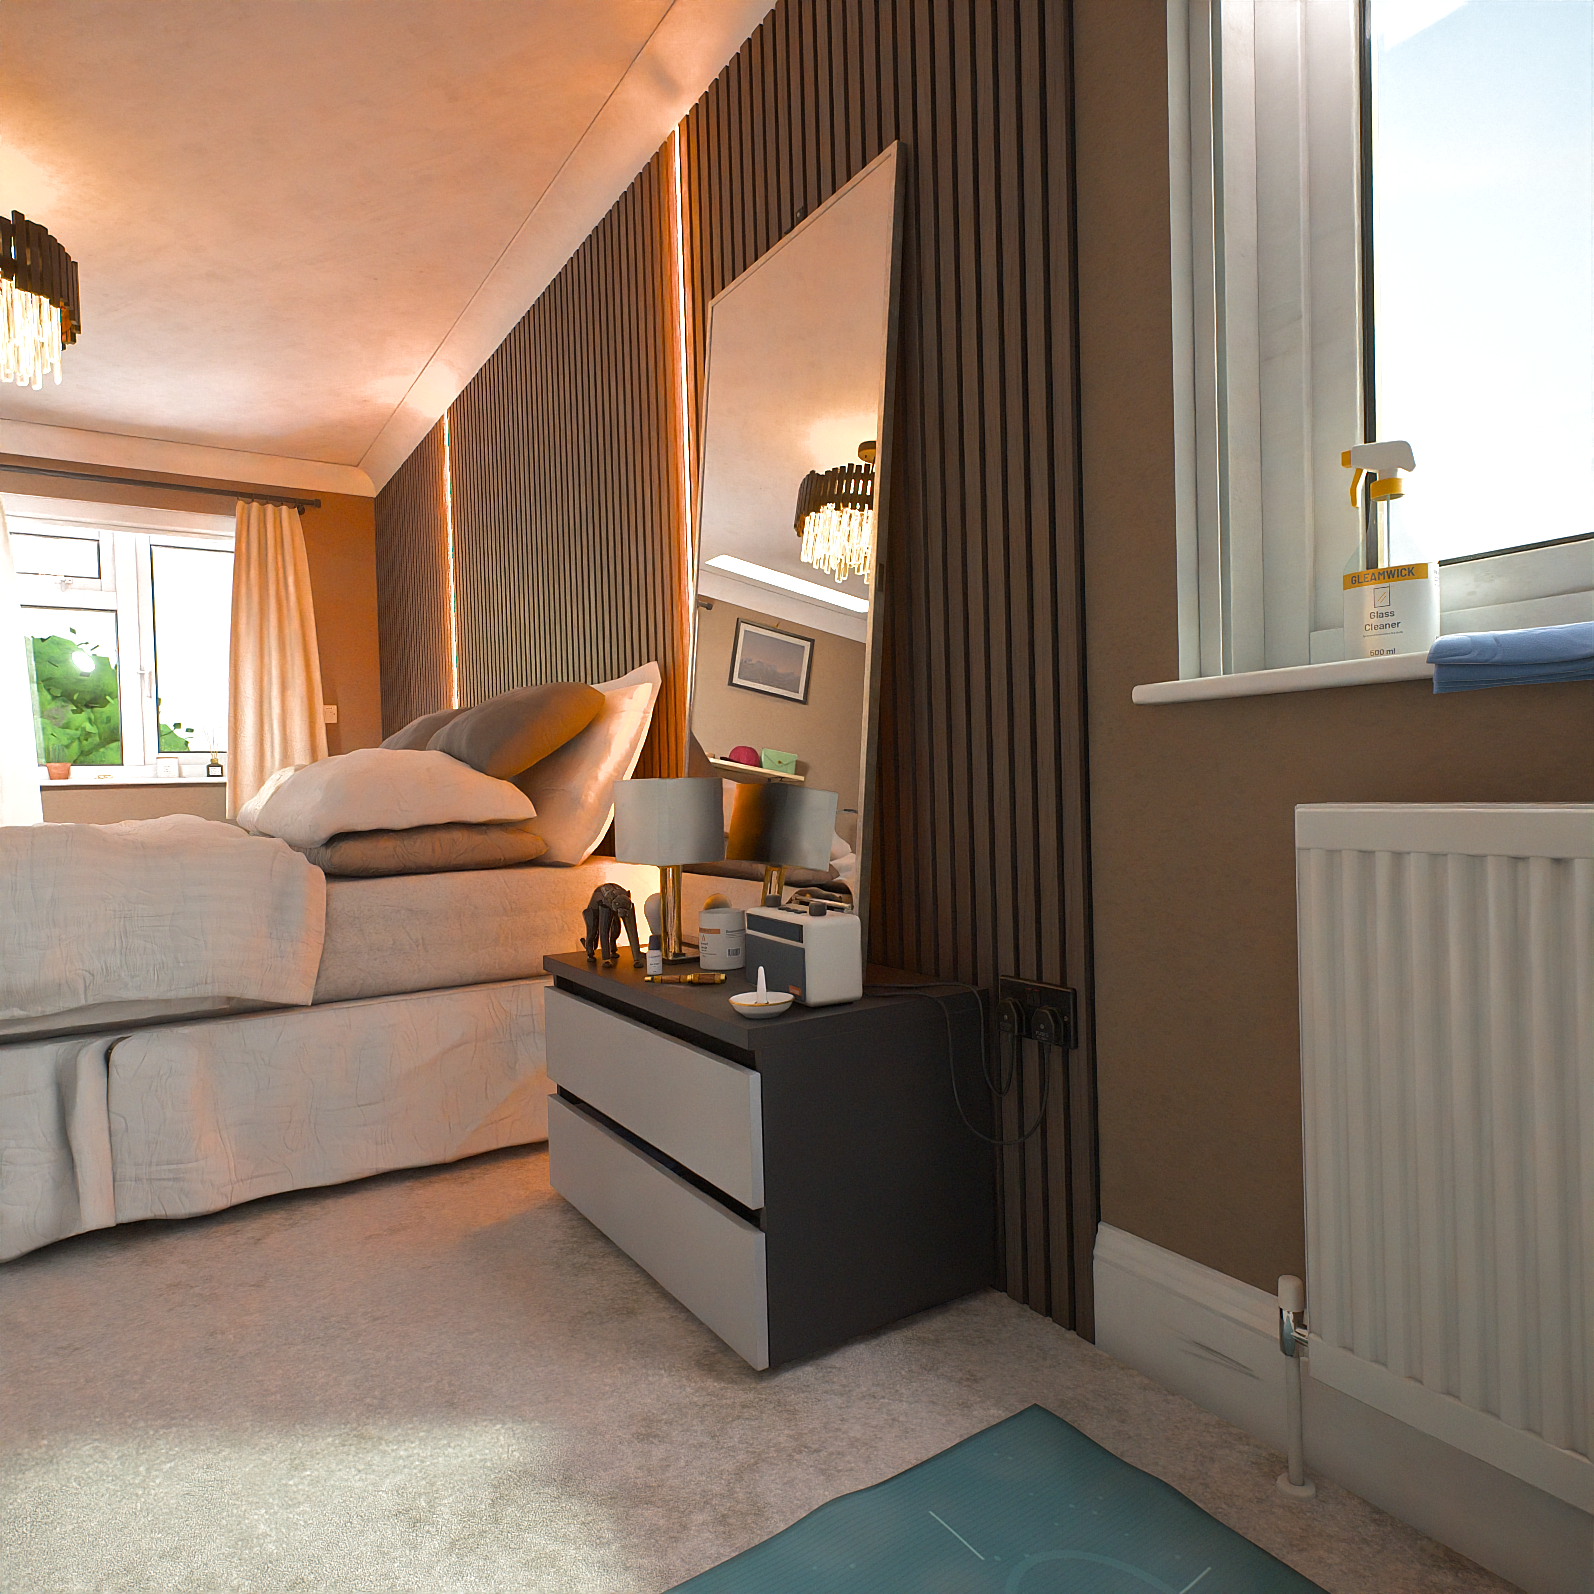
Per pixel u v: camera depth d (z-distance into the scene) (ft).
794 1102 4.611
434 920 7.218
